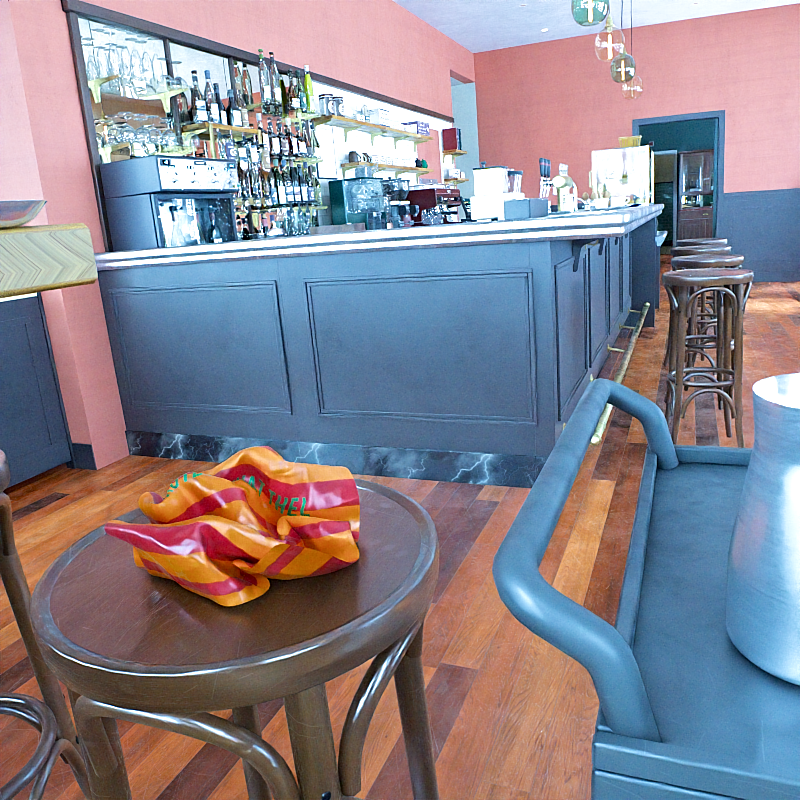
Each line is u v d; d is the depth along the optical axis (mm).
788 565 361
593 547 2245
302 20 5092
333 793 540
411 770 809
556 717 1501
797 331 5368
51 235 356
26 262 343
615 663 324
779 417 356
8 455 3115
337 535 576
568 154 8996
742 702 368
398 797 1322
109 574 631
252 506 637
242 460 646
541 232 2451
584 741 1423
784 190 8105
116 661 486
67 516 2858
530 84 8939
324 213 5485
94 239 3364
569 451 500
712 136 12968
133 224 3321
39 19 3006
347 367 2962
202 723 495
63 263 364
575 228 2397
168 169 3242
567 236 2418
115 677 479
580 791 1297
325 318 2939
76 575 632
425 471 2936
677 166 13356
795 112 7859
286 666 483
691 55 8122
